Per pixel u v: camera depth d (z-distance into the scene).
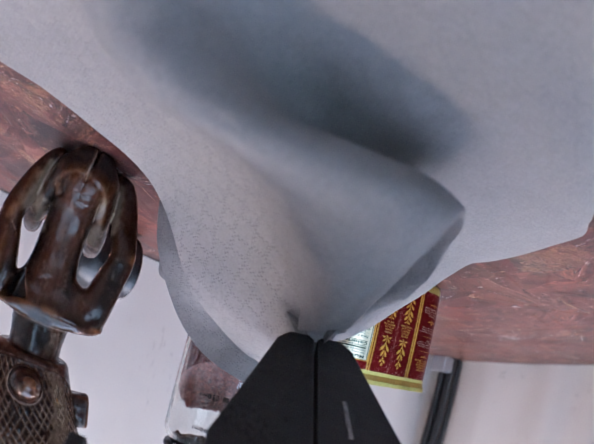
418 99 0.113
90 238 0.227
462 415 0.824
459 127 0.118
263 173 0.102
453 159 0.137
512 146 0.115
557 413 0.636
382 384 0.260
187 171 0.175
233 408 0.123
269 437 0.117
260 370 0.142
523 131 0.106
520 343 0.493
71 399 0.194
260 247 0.172
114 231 0.224
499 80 0.092
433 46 0.091
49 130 0.205
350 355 0.162
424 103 0.114
